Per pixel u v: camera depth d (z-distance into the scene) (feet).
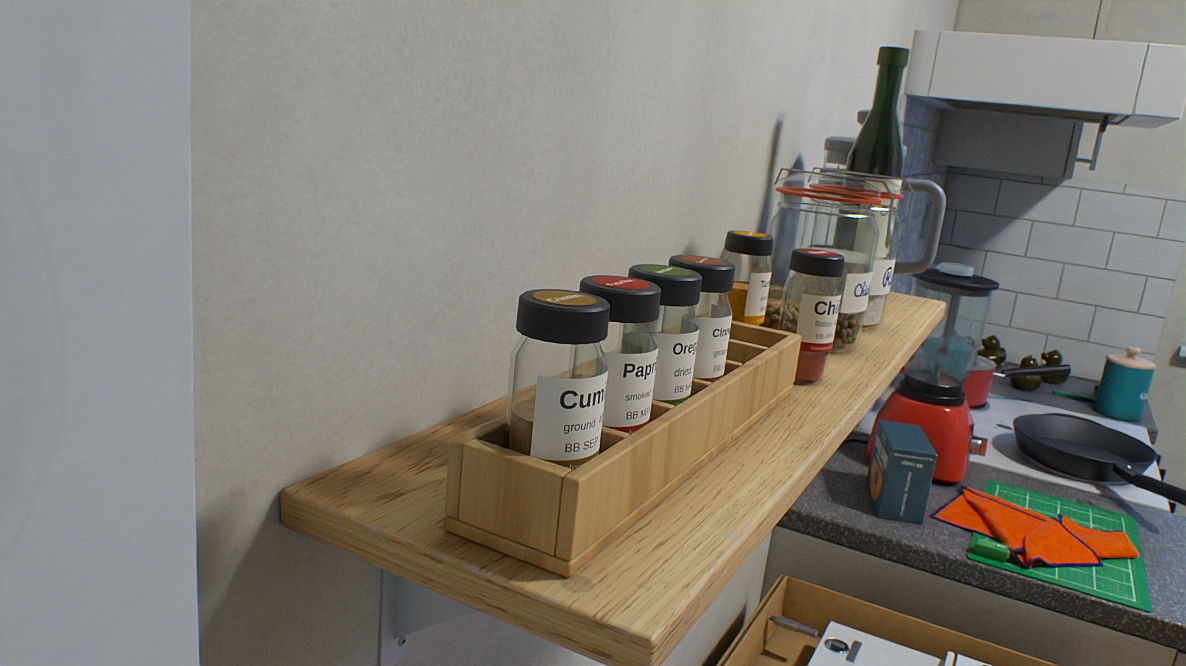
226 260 1.178
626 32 2.045
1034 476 5.285
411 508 1.330
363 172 1.375
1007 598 4.051
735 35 2.663
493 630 2.074
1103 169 7.481
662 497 1.438
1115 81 4.802
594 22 1.906
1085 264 7.657
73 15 0.559
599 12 1.916
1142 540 4.521
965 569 4.123
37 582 0.615
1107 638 3.865
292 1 1.185
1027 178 7.767
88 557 0.650
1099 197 7.517
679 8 2.273
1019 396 7.019
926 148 6.556
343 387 1.437
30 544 0.605
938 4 5.851
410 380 1.593
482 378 1.805
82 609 0.653
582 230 2.055
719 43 2.563
